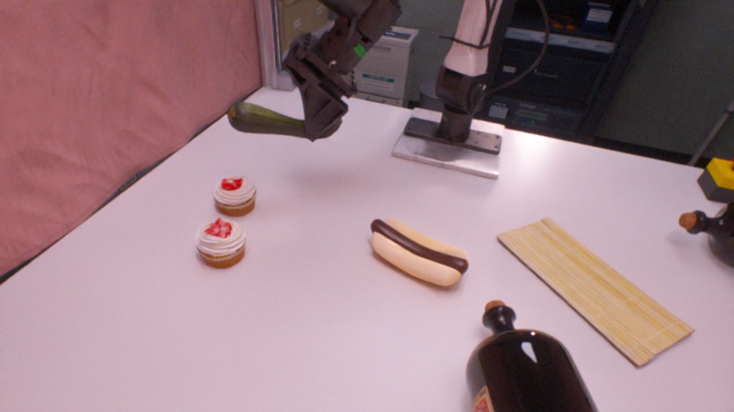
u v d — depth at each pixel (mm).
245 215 641
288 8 1999
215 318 495
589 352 492
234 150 781
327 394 433
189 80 768
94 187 618
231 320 494
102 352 453
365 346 479
